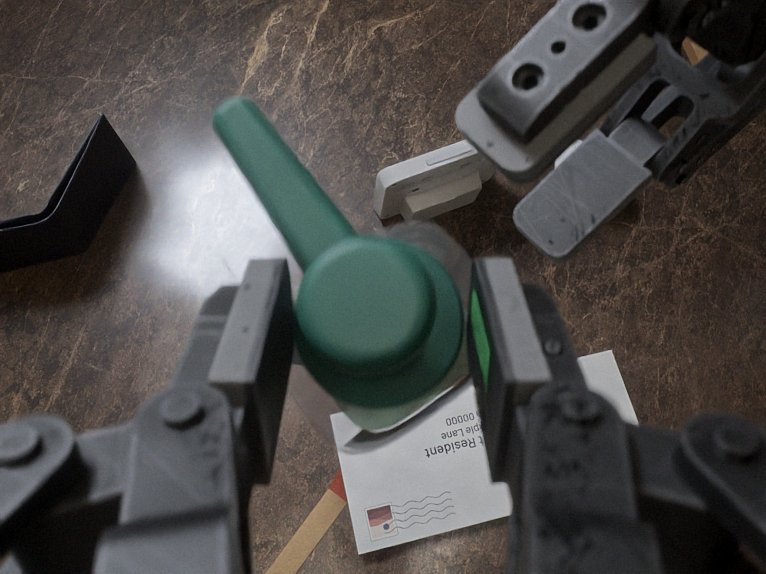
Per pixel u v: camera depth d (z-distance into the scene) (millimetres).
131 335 526
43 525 74
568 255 185
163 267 549
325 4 661
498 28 653
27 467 72
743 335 534
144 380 512
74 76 623
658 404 511
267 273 111
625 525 62
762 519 68
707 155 202
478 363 112
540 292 114
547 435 78
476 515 471
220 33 645
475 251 559
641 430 85
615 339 531
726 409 511
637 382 518
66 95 614
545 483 71
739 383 519
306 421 502
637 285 549
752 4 125
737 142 606
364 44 642
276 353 105
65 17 651
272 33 646
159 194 575
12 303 535
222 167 587
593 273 553
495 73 123
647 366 523
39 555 76
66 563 78
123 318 531
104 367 516
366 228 566
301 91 620
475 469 483
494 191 582
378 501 471
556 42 120
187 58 633
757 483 72
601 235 567
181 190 577
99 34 643
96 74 624
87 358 518
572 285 549
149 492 70
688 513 76
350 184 582
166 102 613
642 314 540
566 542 59
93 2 659
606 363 521
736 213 577
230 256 554
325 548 468
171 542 59
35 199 572
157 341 524
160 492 70
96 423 499
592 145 187
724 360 526
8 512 67
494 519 477
